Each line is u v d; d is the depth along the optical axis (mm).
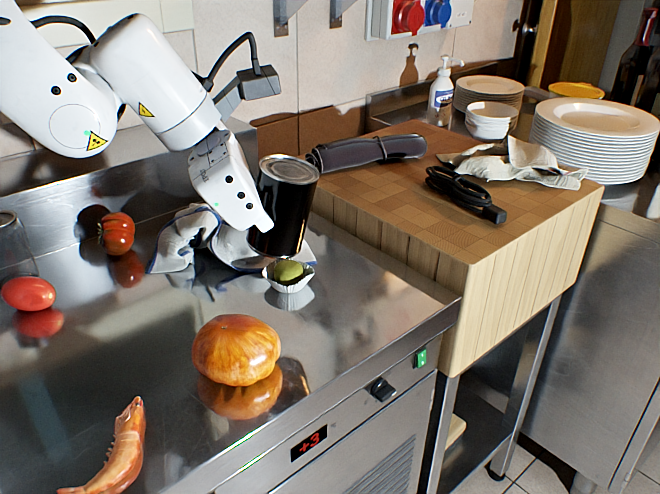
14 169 920
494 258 863
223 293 837
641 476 1578
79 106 491
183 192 1053
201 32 1121
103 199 949
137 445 585
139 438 596
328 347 740
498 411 1495
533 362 1302
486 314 935
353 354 729
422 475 1151
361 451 873
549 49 2275
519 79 2015
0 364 701
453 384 1006
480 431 1437
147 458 587
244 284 858
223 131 648
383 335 763
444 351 938
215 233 874
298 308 810
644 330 1146
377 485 971
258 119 1309
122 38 521
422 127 1331
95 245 946
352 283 865
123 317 785
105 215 898
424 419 995
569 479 1567
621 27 2583
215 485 612
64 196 900
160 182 1011
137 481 564
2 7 455
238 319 683
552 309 1220
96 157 968
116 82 547
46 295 774
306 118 1410
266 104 1307
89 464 579
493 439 1416
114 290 838
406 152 1142
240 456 621
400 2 1360
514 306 1010
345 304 820
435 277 891
